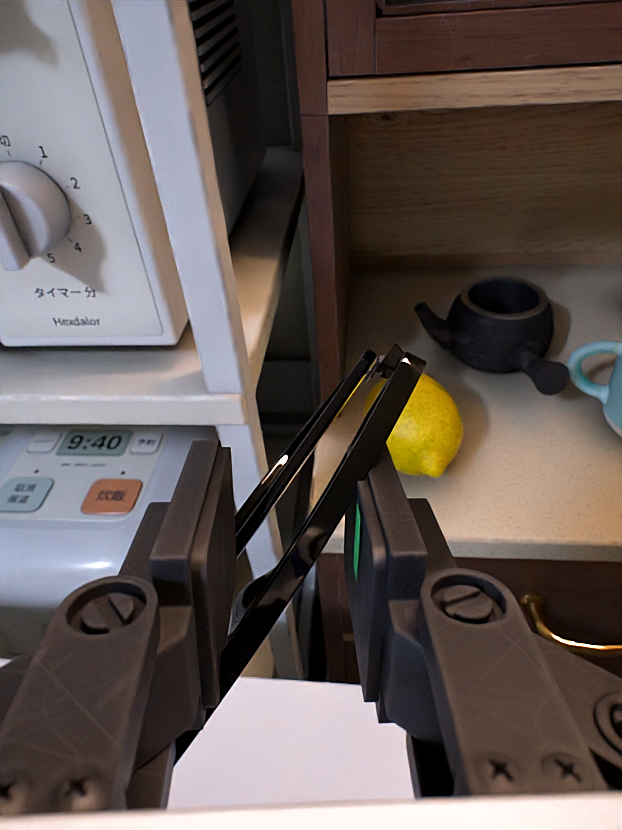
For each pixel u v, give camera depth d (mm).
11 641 574
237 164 453
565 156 625
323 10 316
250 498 127
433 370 565
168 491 536
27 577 493
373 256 722
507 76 330
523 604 477
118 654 62
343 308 541
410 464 425
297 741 285
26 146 252
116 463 563
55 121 244
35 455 580
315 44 326
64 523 510
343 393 123
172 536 79
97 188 262
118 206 267
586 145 616
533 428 494
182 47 205
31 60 229
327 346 467
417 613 76
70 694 57
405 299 671
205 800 269
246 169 485
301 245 701
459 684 59
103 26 230
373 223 693
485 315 512
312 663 1202
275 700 301
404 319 638
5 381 331
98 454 575
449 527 421
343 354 545
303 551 94
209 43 367
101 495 530
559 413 506
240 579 702
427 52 327
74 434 600
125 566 85
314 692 303
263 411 908
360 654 93
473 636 65
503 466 463
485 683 59
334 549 433
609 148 617
